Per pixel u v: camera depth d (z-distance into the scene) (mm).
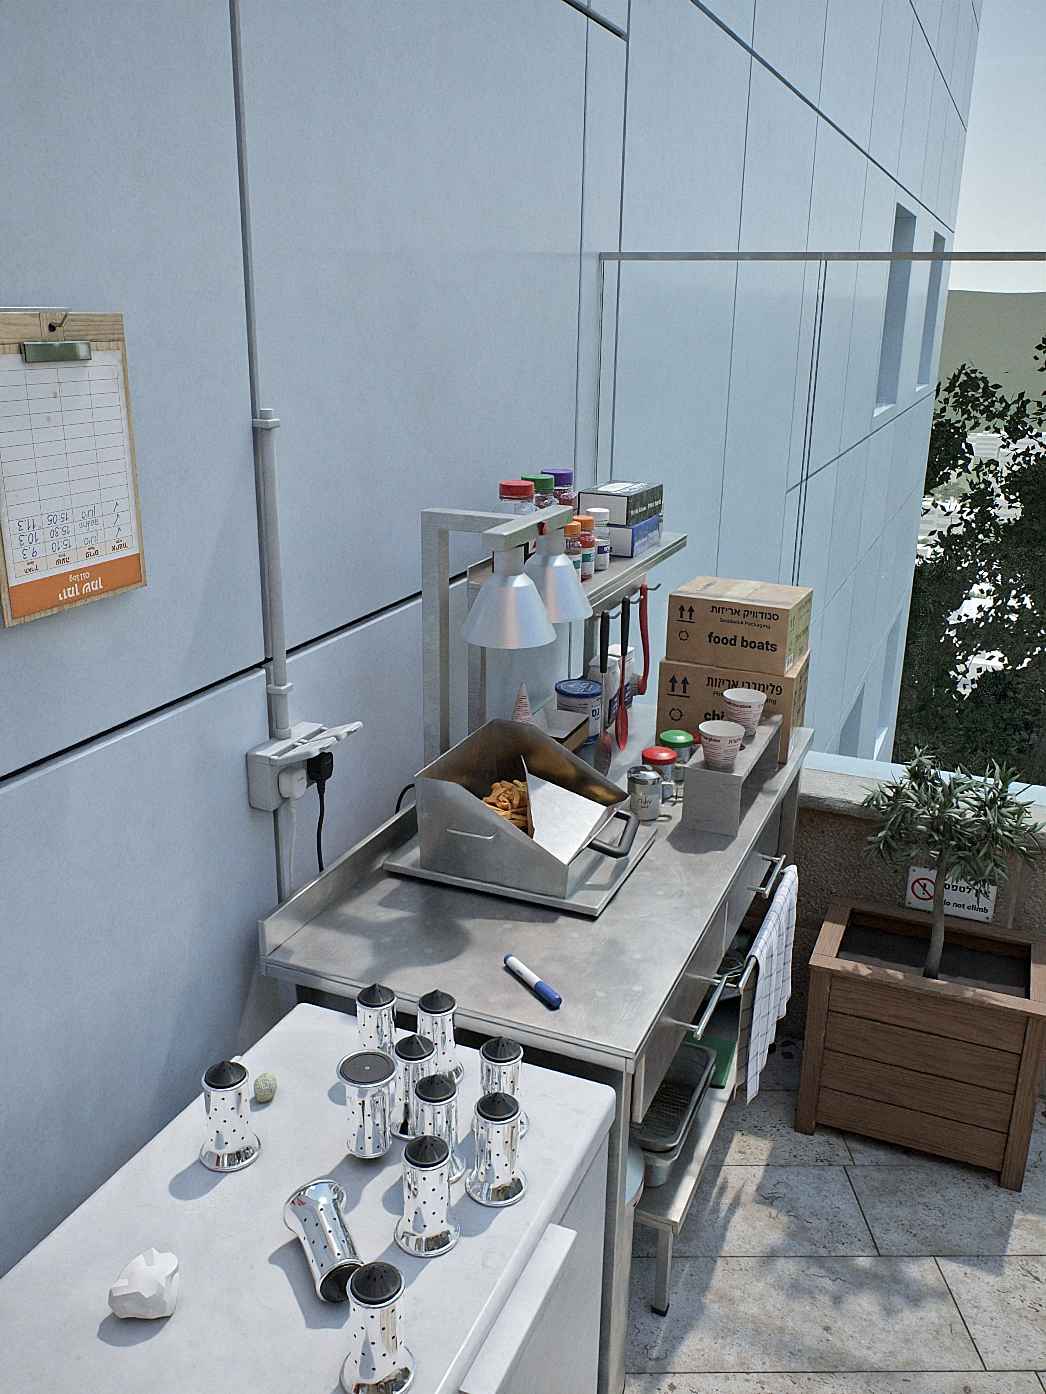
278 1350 1162
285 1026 1682
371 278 1921
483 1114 1334
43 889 1421
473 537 2418
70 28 1283
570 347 2775
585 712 2641
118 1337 1174
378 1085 1356
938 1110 2593
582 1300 1558
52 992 1459
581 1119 1500
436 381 2177
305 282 1752
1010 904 2776
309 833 1976
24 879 1390
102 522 1398
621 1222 1705
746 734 2381
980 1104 2550
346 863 1975
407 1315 1205
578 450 2918
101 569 1407
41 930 1427
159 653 1559
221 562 1656
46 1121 1480
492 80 2222
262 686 1790
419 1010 1535
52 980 1456
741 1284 2313
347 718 2041
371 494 2014
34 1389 1116
